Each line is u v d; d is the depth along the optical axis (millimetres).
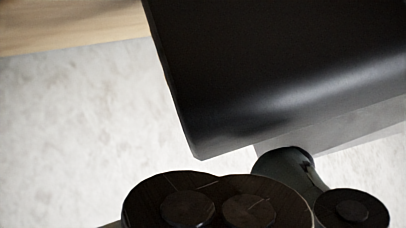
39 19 180
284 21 176
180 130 278
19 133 218
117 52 262
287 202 108
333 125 199
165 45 177
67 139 232
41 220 216
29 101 224
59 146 229
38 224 214
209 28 177
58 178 225
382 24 174
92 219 231
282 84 173
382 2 175
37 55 232
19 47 206
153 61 276
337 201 166
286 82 173
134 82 265
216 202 107
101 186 238
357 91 176
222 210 105
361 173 386
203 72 175
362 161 391
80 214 228
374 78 174
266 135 184
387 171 412
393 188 412
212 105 173
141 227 102
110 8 195
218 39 177
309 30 175
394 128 210
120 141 251
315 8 176
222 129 175
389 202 403
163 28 179
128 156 252
